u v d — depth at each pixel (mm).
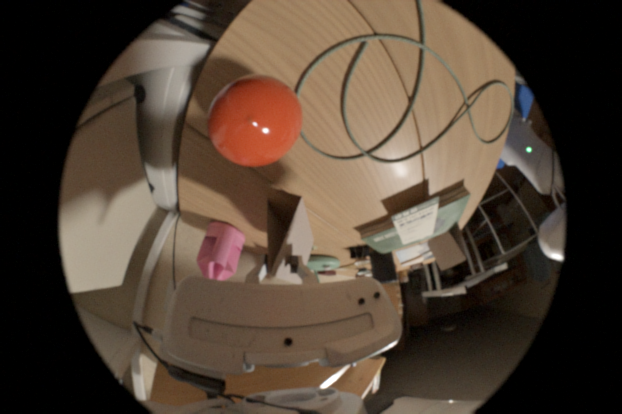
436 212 140
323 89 61
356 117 77
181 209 189
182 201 167
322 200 166
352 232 241
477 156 66
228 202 172
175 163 117
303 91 62
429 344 1299
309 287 100
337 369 212
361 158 109
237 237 237
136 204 84
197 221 231
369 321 76
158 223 187
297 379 166
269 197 163
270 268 115
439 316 2565
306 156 112
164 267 172
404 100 56
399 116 68
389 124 77
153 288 129
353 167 119
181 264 213
